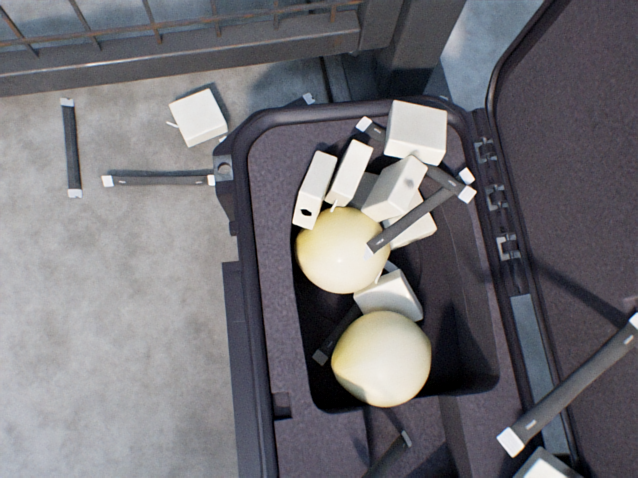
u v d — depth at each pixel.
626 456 0.316
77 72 0.443
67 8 0.579
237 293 0.387
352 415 0.373
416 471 0.412
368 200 0.430
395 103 0.423
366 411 0.422
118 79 0.462
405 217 0.416
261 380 0.371
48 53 0.437
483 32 0.604
